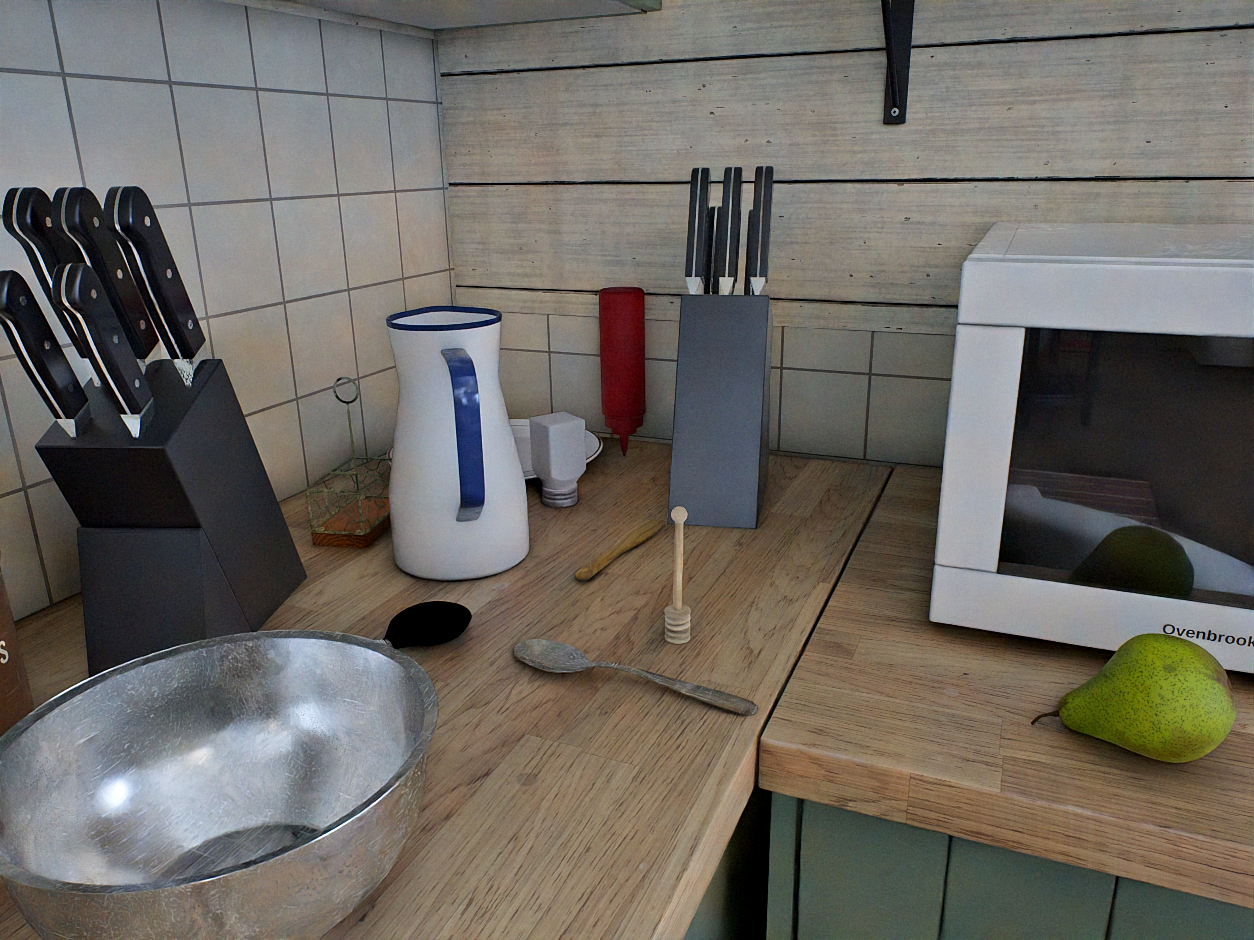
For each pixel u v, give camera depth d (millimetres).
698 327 986
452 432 817
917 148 1043
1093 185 987
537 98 1201
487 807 554
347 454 1155
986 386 662
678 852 515
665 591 824
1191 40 918
